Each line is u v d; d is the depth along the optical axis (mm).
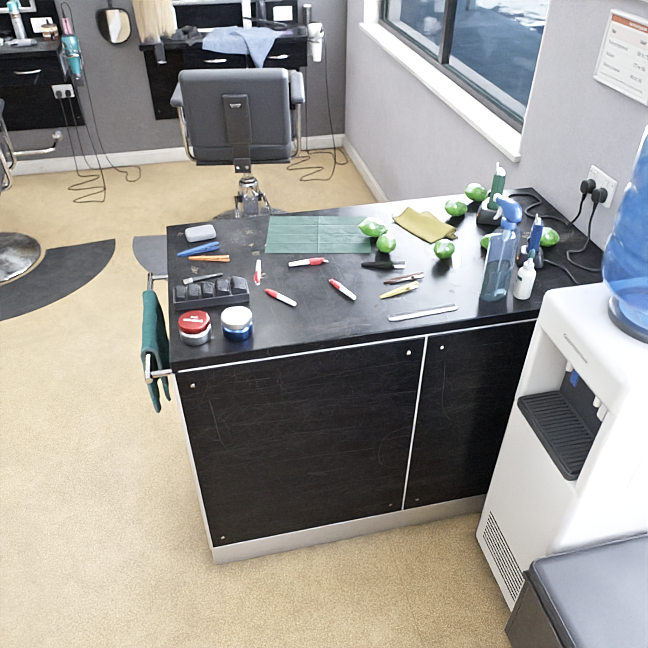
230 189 3847
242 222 1773
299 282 1526
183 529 1919
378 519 1858
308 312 1427
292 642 1645
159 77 3833
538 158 1908
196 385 1341
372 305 1448
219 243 1679
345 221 1776
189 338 1316
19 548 1868
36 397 2384
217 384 1353
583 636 1212
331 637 1655
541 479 1405
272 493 1652
